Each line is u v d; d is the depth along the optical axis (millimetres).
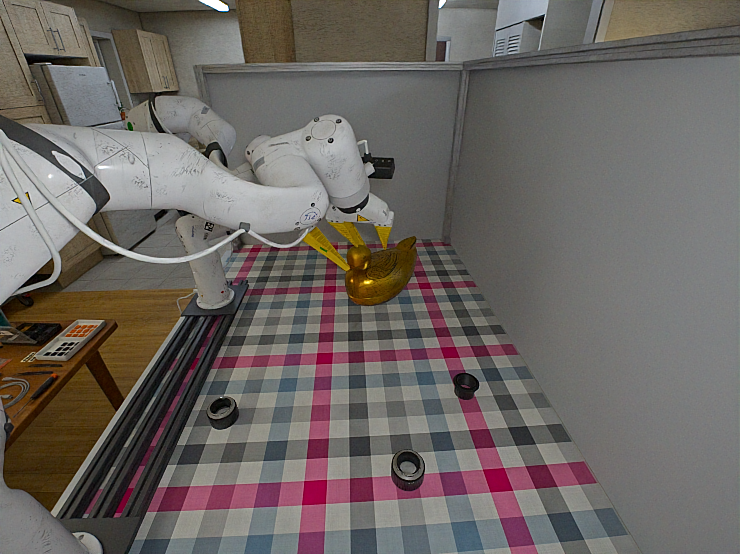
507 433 756
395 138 1423
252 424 782
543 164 819
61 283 2788
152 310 2534
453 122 1402
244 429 771
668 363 501
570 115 709
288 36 1984
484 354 976
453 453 717
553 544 568
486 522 601
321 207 438
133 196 340
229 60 5036
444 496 642
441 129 1414
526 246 917
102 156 311
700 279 449
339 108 1351
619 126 578
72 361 1041
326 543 576
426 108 1369
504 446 729
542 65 791
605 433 638
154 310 2534
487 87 1126
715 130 420
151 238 3705
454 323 1101
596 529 586
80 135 306
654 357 526
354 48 1988
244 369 932
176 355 974
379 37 1964
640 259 548
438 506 626
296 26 1919
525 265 927
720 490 425
